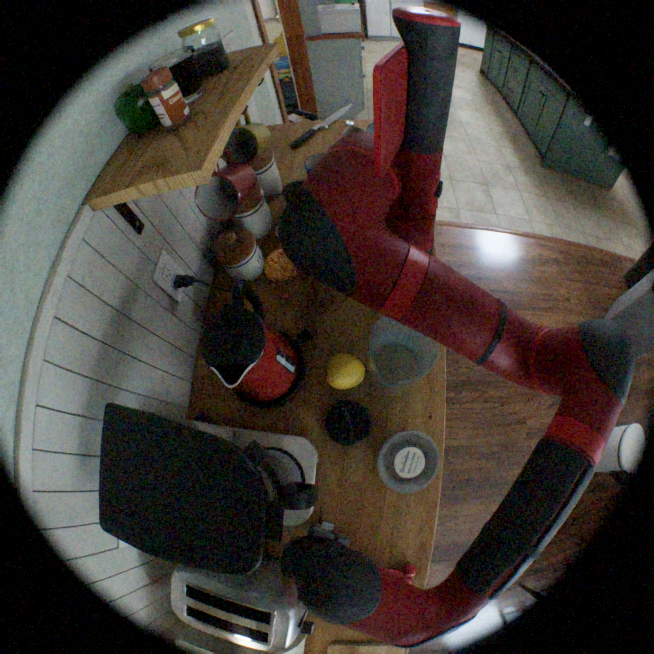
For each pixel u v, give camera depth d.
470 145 2.112
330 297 0.697
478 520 1.237
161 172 0.316
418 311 0.387
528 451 1.316
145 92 0.295
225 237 0.683
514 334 0.396
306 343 0.717
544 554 1.055
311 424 0.653
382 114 0.259
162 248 0.569
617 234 1.668
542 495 0.218
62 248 0.307
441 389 0.643
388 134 0.293
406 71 0.256
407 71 0.260
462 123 2.236
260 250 0.771
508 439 1.362
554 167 1.931
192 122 0.354
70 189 0.307
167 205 0.563
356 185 0.383
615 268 1.574
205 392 0.705
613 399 0.212
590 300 1.533
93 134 0.316
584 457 0.209
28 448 0.230
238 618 0.352
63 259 0.305
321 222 0.370
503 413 1.415
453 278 0.383
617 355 0.223
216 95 0.380
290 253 0.408
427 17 0.176
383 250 0.375
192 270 0.702
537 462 0.249
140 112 0.315
